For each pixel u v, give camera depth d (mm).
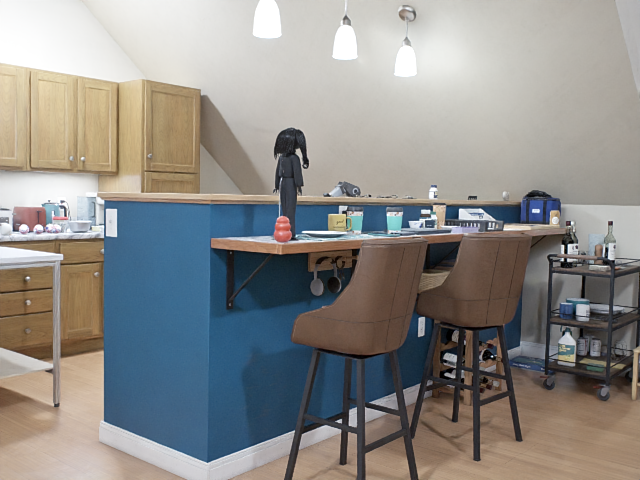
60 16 5473
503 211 4905
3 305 4603
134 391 3146
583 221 4934
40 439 3332
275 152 2743
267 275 3047
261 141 6145
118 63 5906
